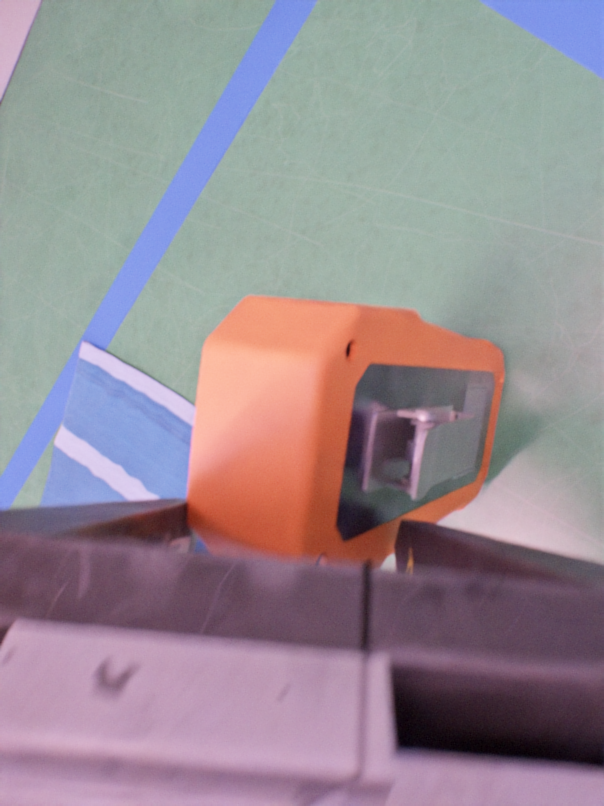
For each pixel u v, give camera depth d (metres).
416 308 0.230
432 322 0.226
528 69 0.204
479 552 0.083
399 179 0.232
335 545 0.120
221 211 0.285
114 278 0.331
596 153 0.193
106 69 0.330
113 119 0.328
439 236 0.224
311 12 0.253
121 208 0.326
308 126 0.256
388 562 0.239
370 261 0.240
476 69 0.214
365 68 0.239
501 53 0.209
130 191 0.321
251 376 0.112
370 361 0.119
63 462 0.357
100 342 0.339
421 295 0.228
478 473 0.203
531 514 0.208
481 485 0.209
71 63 0.347
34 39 0.368
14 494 0.394
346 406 0.114
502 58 0.209
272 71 0.265
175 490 0.304
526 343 0.207
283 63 0.262
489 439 0.207
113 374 0.328
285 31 0.261
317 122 0.253
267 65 0.267
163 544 0.089
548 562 0.068
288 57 0.261
